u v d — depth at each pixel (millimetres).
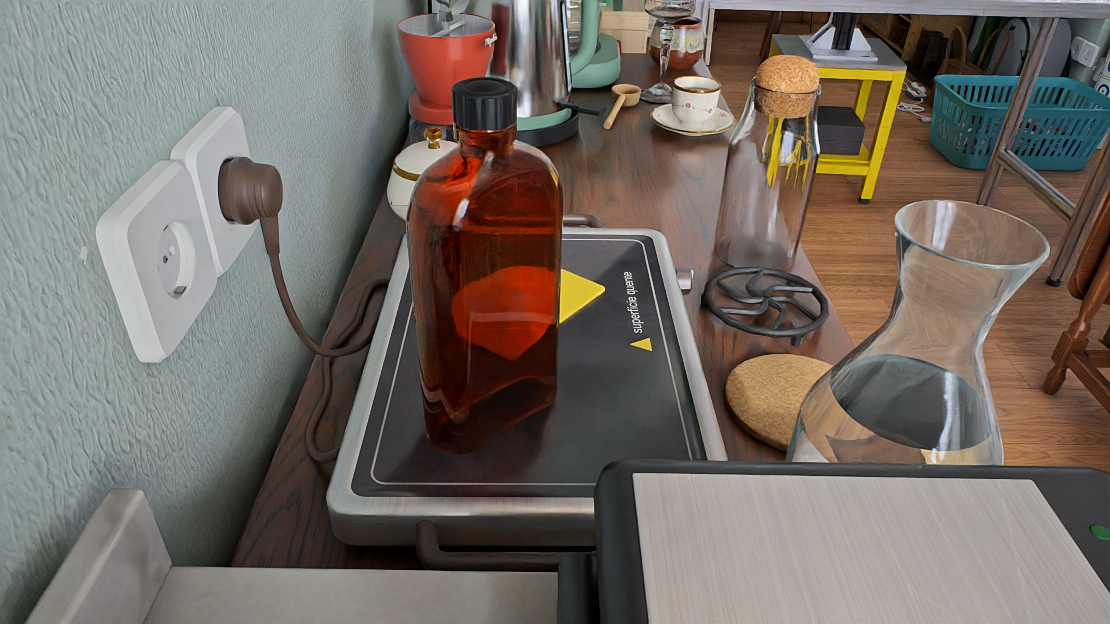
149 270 377
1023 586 245
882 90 3704
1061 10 1846
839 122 2629
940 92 3033
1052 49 3141
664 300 618
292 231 624
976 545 258
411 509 435
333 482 450
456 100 377
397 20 1035
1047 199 2292
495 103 374
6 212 294
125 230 356
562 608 268
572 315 598
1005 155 2508
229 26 495
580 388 526
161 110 410
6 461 296
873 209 2656
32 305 310
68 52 330
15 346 300
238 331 518
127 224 357
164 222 391
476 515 435
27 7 304
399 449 475
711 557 252
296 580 351
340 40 756
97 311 355
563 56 958
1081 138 2866
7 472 297
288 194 613
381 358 547
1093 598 242
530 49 921
